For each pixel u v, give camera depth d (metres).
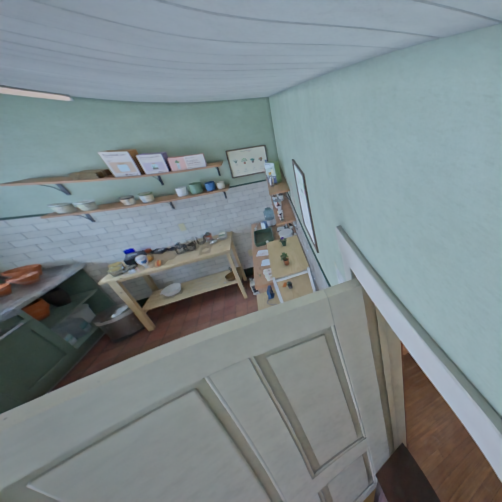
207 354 0.597
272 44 0.256
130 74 0.479
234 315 3.050
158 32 0.207
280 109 1.958
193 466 0.706
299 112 1.154
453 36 0.251
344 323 0.826
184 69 0.393
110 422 0.541
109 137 2.459
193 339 0.583
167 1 0.151
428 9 0.171
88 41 0.263
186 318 2.965
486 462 1.753
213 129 2.905
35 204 2.420
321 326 0.777
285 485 0.972
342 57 0.392
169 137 2.688
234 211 3.381
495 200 0.261
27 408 0.489
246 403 0.717
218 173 3.101
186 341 0.577
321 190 1.046
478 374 0.357
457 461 1.759
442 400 2.185
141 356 0.548
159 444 0.626
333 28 0.213
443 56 0.272
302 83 0.971
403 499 1.210
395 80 0.369
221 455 0.747
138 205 2.577
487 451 0.348
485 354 0.331
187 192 2.856
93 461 0.565
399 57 0.346
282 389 0.796
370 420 1.161
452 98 0.278
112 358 2.542
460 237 0.325
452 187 0.316
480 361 0.345
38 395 2.290
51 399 0.495
